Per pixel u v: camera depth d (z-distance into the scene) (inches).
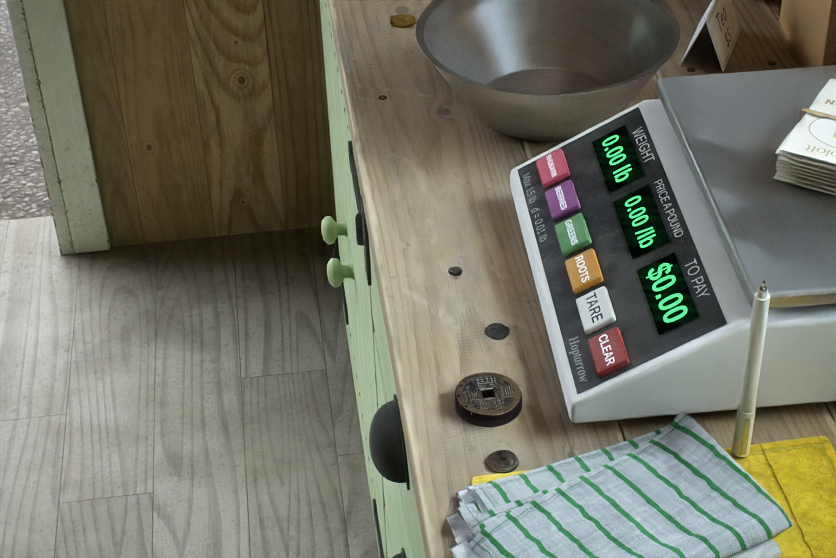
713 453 39.33
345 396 96.20
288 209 110.05
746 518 37.56
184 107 103.94
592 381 40.94
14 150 121.01
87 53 100.58
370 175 52.17
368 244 58.49
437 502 39.66
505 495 39.03
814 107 44.48
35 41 99.08
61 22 98.50
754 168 43.91
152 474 91.14
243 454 92.27
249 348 100.31
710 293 40.96
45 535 87.43
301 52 102.53
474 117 55.00
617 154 47.48
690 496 38.47
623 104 52.65
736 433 40.02
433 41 54.66
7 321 103.45
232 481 90.44
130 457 92.37
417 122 54.85
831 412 41.96
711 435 41.34
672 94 47.38
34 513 88.86
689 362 40.12
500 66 57.10
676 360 40.05
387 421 50.05
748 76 48.12
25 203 114.90
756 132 45.46
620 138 47.99
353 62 58.54
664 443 40.08
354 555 85.43
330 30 73.58
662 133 47.20
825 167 42.26
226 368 98.76
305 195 109.51
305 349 100.04
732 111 46.46
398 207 50.57
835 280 39.58
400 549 58.51
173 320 102.95
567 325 43.07
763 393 41.04
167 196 108.09
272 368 98.61
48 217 113.30
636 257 43.58
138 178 106.89
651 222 44.30
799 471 40.02
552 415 42.18
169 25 100.11
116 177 106.61
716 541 36.91
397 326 45.54
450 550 38.05
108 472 91.40
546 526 37.83
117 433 94.13
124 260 108.64
